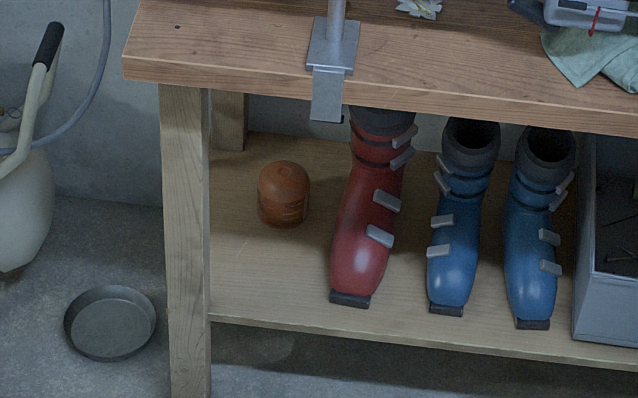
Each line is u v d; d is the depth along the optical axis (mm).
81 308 2564
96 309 2569
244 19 1817
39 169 2421
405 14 1840
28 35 2484
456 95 1736
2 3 2438
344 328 2246
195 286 2165
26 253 2428
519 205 2276
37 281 2612
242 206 2427
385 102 1758
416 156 2536
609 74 1750
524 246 2268
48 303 2575
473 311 2284
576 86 1748
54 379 2454
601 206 2451
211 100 2443
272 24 1812
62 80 2553
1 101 2609
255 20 1816
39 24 2463
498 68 1771
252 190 2455
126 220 2733
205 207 2070
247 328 2557
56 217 2729
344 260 2254
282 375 2486
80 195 2768
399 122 2184
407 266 2347
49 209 2466
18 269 2630
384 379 2490
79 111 2292
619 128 1742
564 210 2457
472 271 2269
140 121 2604
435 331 2251
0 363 2473
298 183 2346
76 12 2434
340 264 2255
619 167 2493
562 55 1780
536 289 2239
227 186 2459
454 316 2271
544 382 2501
